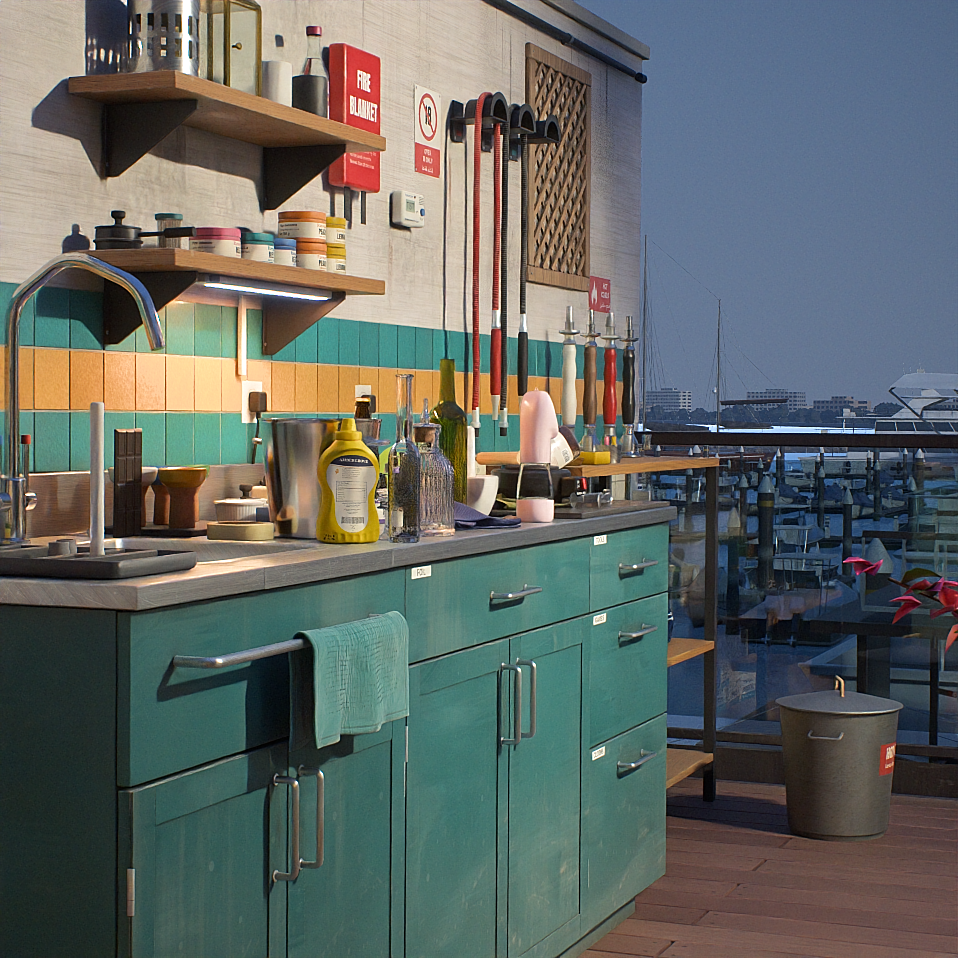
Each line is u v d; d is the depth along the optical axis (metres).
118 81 3.148
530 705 3.428
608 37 5.742
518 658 3.438
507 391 5.051
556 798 3.651
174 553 2.517
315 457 3.083
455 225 4.722
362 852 2.867
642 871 4.167
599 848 3.893
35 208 3.120
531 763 3.523
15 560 2.374
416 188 4.503
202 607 2.423
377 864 2.916
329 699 2.597
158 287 3.265
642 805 4.159
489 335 4.928
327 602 2.745
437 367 4.622
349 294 3.853
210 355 3.632
